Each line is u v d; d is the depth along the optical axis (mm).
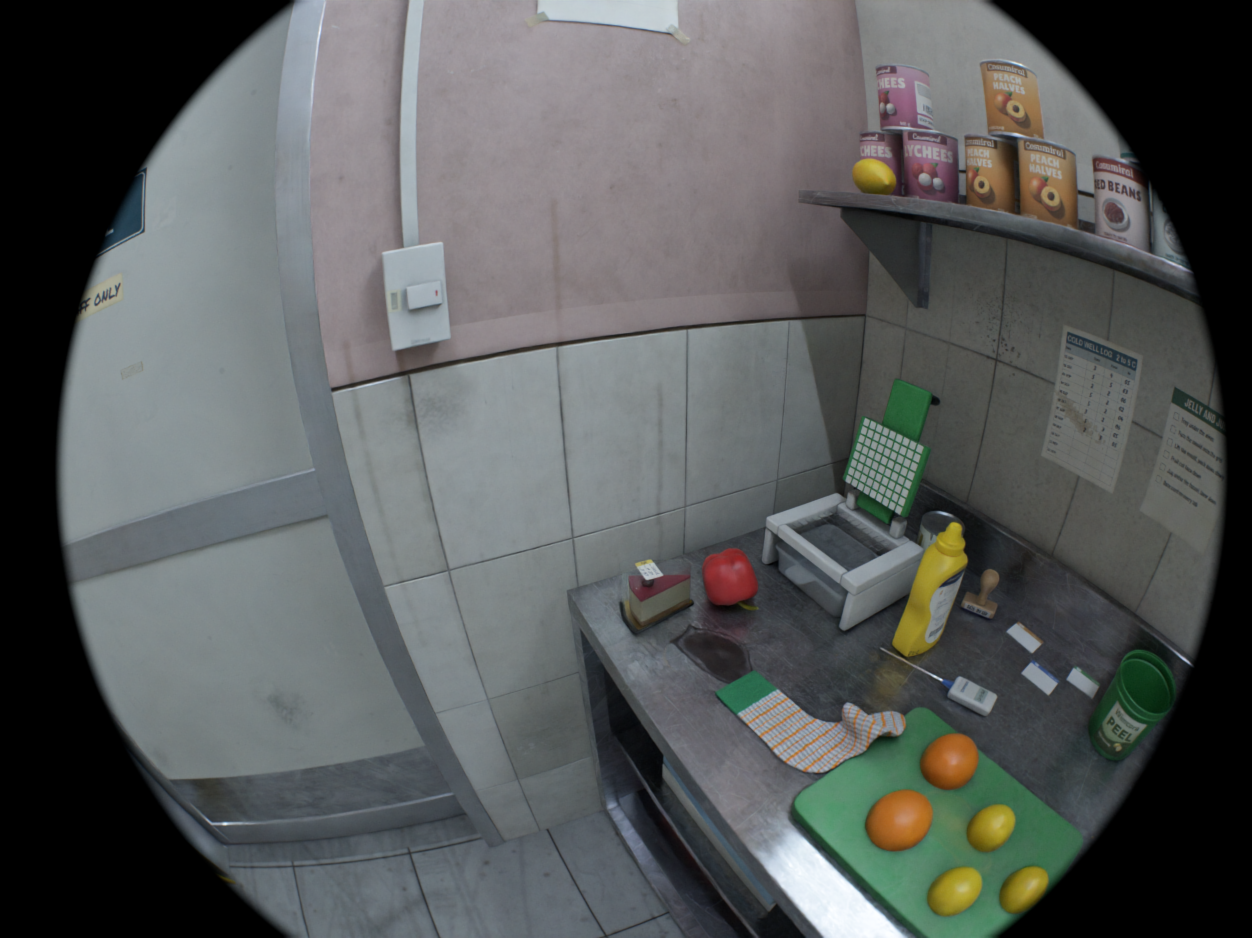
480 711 902
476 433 703
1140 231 314
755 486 980
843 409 1010
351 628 848
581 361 731
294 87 386
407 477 680
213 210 482
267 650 776
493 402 697
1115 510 533
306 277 509
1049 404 624
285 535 730
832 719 564
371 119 465
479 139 541
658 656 680
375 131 475
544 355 704
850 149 775
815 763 506
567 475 795
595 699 882
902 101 544
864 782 458
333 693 877
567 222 640
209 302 537
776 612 747
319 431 590
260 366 619
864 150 647
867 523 786
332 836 1013
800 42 643
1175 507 423
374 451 644
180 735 710
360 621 852
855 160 789
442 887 963
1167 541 441
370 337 585
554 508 805
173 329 517
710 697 613
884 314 898
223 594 699
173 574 633
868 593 680
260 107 447
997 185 477
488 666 868
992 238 636
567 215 636
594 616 753
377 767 996
